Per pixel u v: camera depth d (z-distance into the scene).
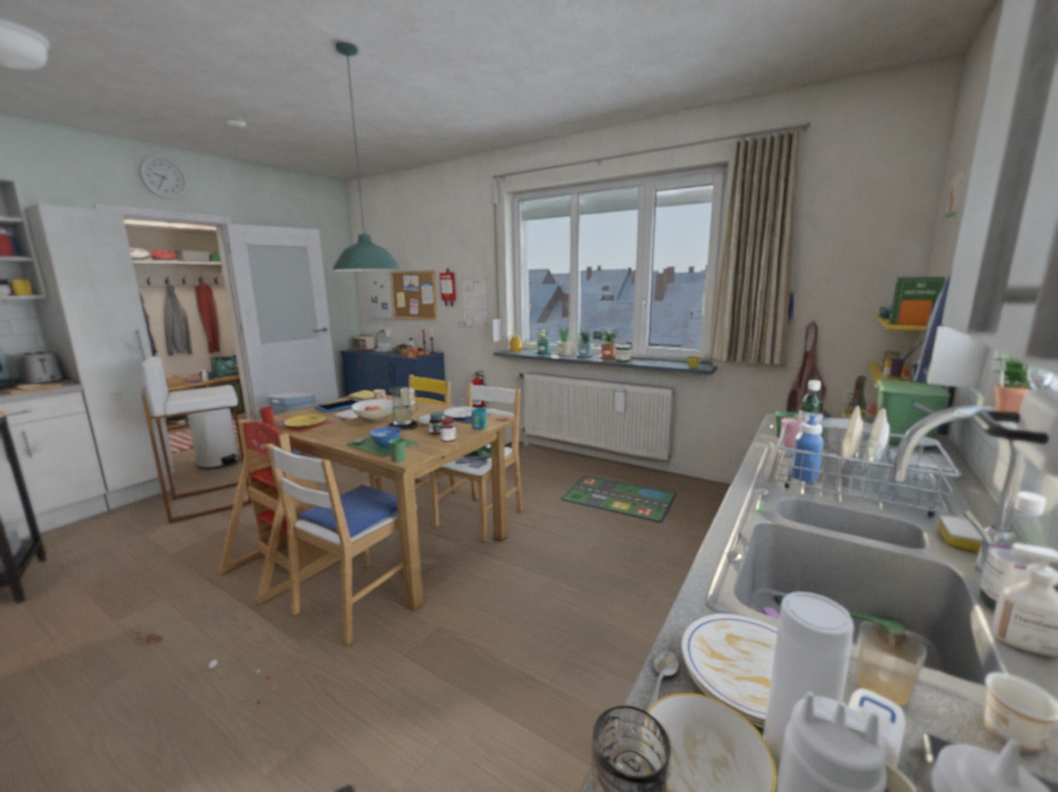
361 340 5.047
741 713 0.622
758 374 3.208
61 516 3.028
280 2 1.848
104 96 2.724
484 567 2.513
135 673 1.864
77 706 1.722
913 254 2.642
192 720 1.658
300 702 1.721
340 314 5.176
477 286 4.366
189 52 2.230
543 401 4.071
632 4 1.904
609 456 3.964
